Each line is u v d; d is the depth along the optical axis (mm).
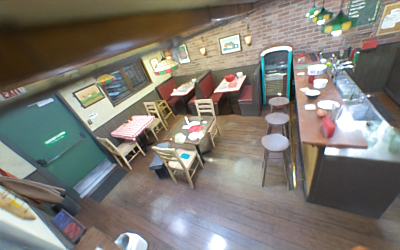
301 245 1572
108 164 3586
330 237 1561
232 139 3235
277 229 1738
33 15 371
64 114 2835
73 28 500
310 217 1745
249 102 3576
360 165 1304
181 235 1964
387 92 2967
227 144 3149
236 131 3421
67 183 2906
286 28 3209
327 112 1561
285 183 2148
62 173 2835
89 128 3095
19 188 1739
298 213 1809
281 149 1744
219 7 1596
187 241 1889
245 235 1776
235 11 2110
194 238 1895
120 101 3683
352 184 1451
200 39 4126
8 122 2257
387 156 1224
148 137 4205
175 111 4888
